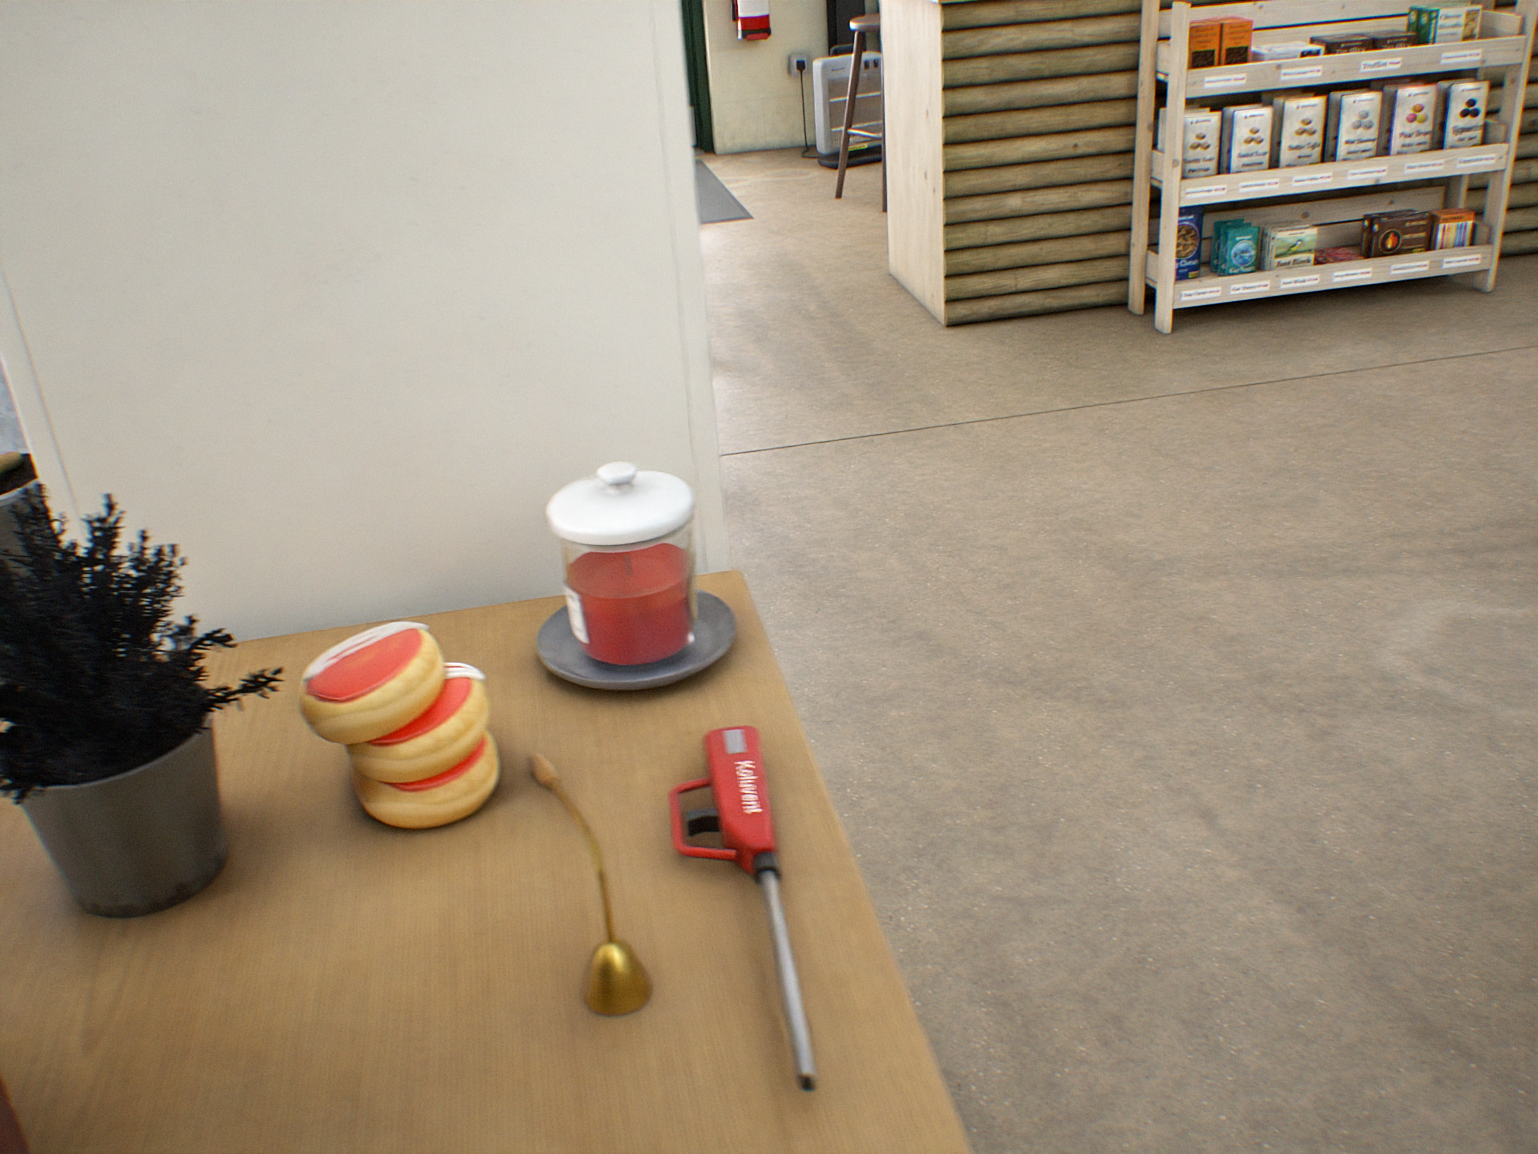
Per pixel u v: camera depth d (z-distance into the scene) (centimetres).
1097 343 406.4
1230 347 396.4
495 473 102.7
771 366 407.2
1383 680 245.6
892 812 222.1
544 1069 64.4
